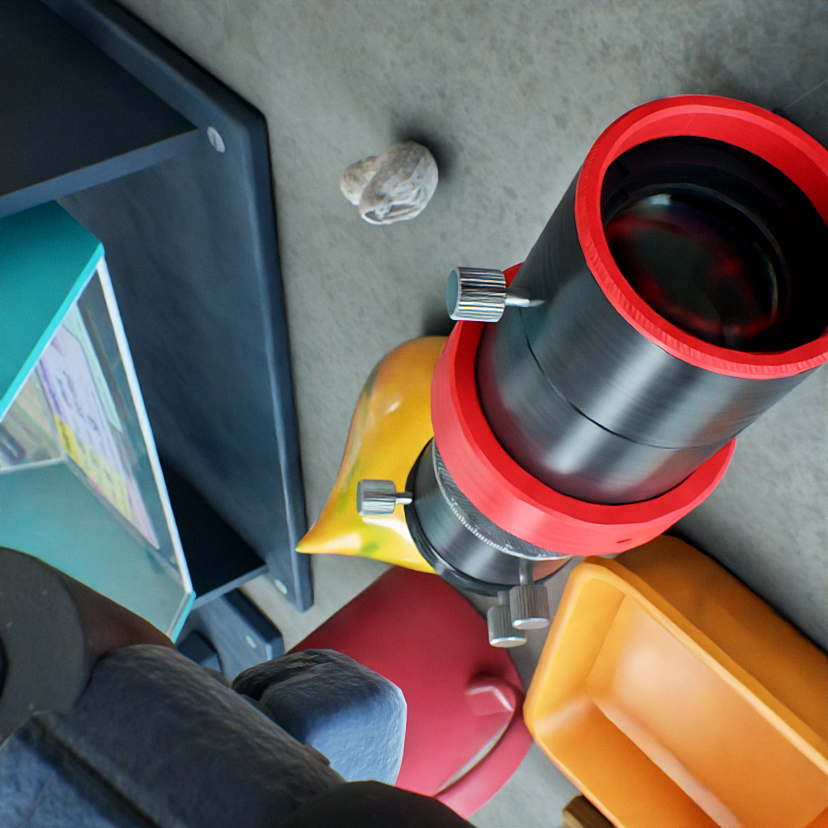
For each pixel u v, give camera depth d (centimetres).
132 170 39.4
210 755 7.2
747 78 23.1
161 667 7.7
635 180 18.7
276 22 34.4
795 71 22.2
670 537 33.3
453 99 30.2
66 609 7.6
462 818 7.3
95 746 7.2
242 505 60.1
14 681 7.5
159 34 40.1
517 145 29.4
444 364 21.9
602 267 16.4
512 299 18.6
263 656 74.0
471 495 21.9
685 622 30.8
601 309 16.7
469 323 21.9
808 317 18.0
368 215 30.8
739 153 19.0
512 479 20.8
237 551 63.1
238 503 60.4
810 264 18.4
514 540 23.3
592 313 16.9
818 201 18.4
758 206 19.0
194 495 65.0
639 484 20.3
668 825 40.9
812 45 21.7
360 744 12.0
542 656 37.9
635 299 16.3
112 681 7.5
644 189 18.7
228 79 38.4
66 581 7.8
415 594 48.1
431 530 26.3
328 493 52.9
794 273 18.7
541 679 39.0
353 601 49.4
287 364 47.4
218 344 49.6
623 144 17.6
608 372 17.5
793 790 36.6
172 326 52.6
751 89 23.2
